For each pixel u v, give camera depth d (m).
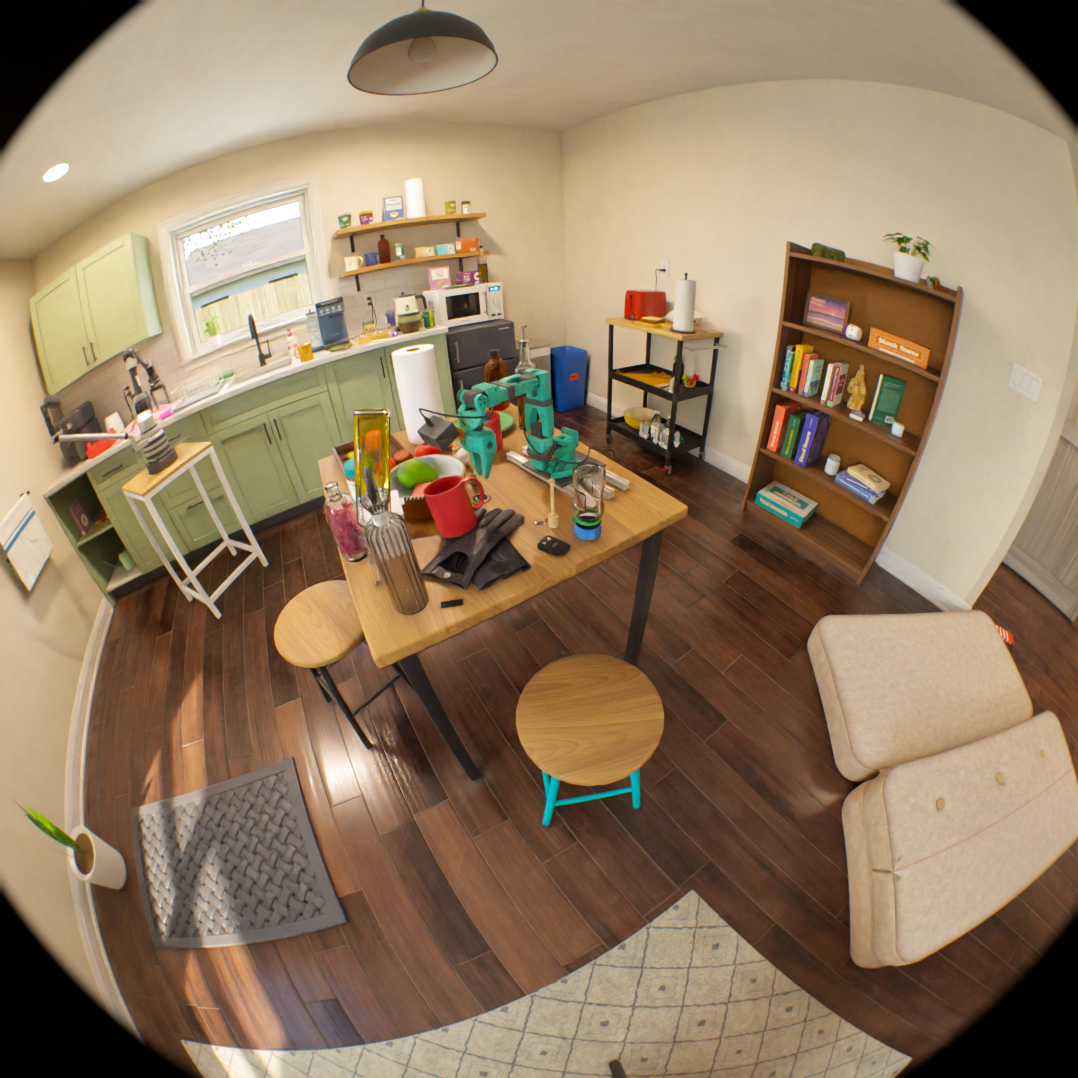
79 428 1.174
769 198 1.409
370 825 0.910
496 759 1.117
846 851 0.698
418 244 2.279
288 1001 0.348
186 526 1.753
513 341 2.519
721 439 2.409
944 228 0.768
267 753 1.053
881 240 1.064
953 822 0.489
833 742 0.996
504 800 1.006
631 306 2.177
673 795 0.985
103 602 1.435
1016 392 0.789
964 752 0.639
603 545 0.766
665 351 2.512
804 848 0.758
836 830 0.771
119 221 0.932
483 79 1.250
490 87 1.362
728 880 0.740
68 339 0.934
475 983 0.538
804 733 1.073
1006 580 1.397
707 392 2.250
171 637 1.419
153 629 1.443
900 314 1.152
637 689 0.829
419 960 0.580
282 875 0.707
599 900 0.747
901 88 0.460
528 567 0.723
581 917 0.709
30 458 0.866
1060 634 0.939
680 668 1.357
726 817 0.901
